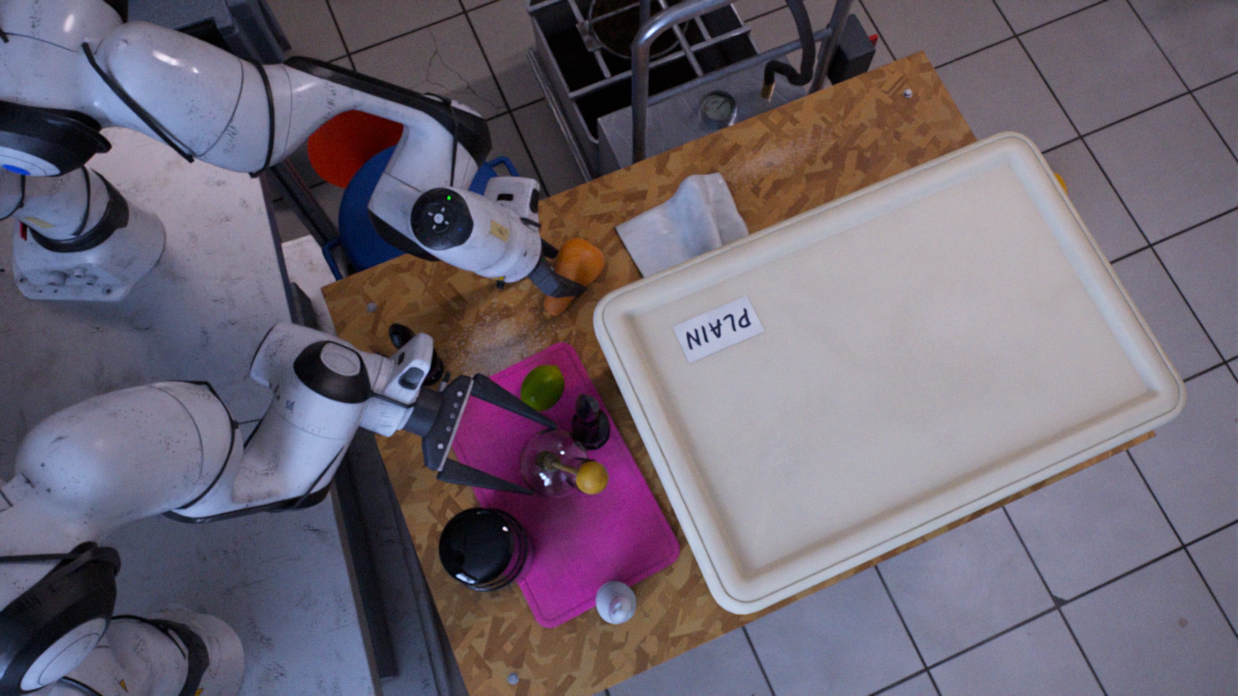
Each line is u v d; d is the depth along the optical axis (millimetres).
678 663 1986
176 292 1494
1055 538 2058
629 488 1364
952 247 1238
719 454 1162
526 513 1355
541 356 1421
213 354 1465
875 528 1125
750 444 1165
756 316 1211
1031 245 1239
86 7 937
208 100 943
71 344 1471
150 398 819
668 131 1825
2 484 761
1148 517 2069
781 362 1195
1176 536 2058
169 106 928
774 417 1175
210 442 847
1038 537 2058
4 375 1457
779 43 2412
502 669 1299
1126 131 2338
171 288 1496
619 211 1493
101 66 911
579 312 1445
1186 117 2348
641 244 1473
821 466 1157
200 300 1491
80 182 1317
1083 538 2057
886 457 1160
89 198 1340
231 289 1496
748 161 1517
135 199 1540
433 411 1201
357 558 1803
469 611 1321
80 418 761
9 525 729
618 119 1833
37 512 744
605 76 1987
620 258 1470
